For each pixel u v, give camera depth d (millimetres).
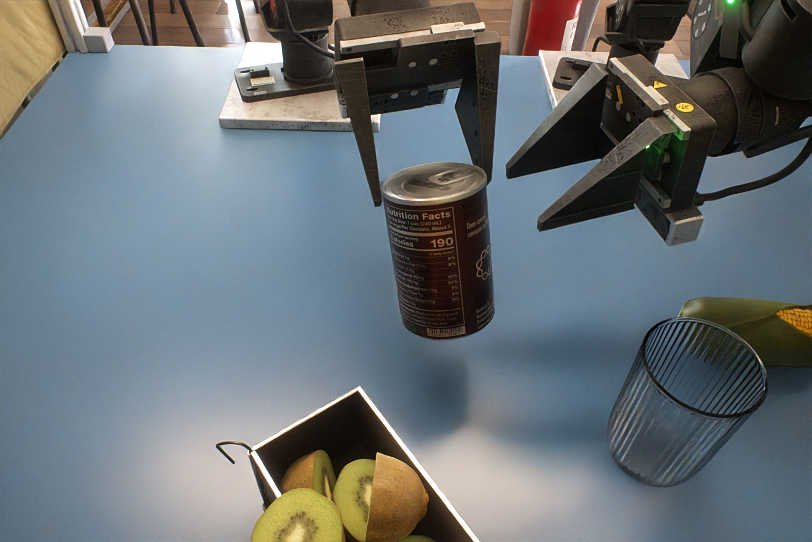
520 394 531
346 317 583
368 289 608
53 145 756
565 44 2049
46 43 866
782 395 537
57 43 893
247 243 648
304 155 756
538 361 555
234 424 504
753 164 768
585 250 655
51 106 814
